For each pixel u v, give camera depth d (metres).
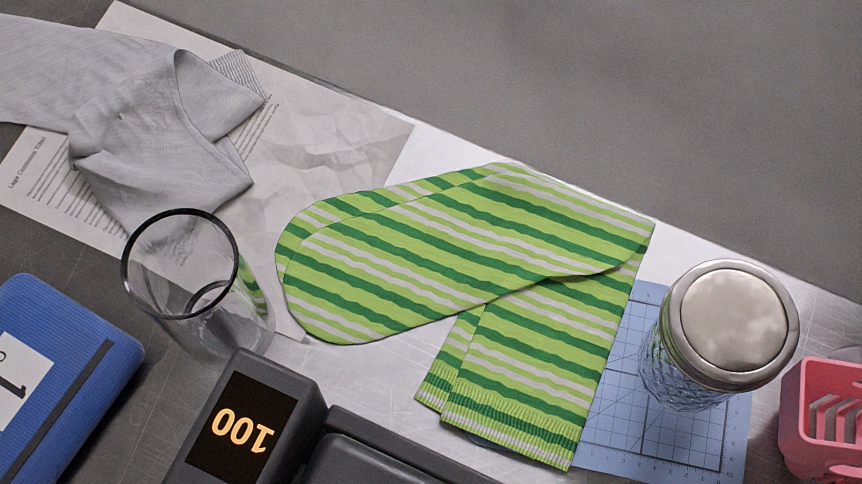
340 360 0.631
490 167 0.677
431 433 0.614
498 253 0.649
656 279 0.653
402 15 1.790
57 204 0.668
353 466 0.525
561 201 0.660
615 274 0.646
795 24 1.790
